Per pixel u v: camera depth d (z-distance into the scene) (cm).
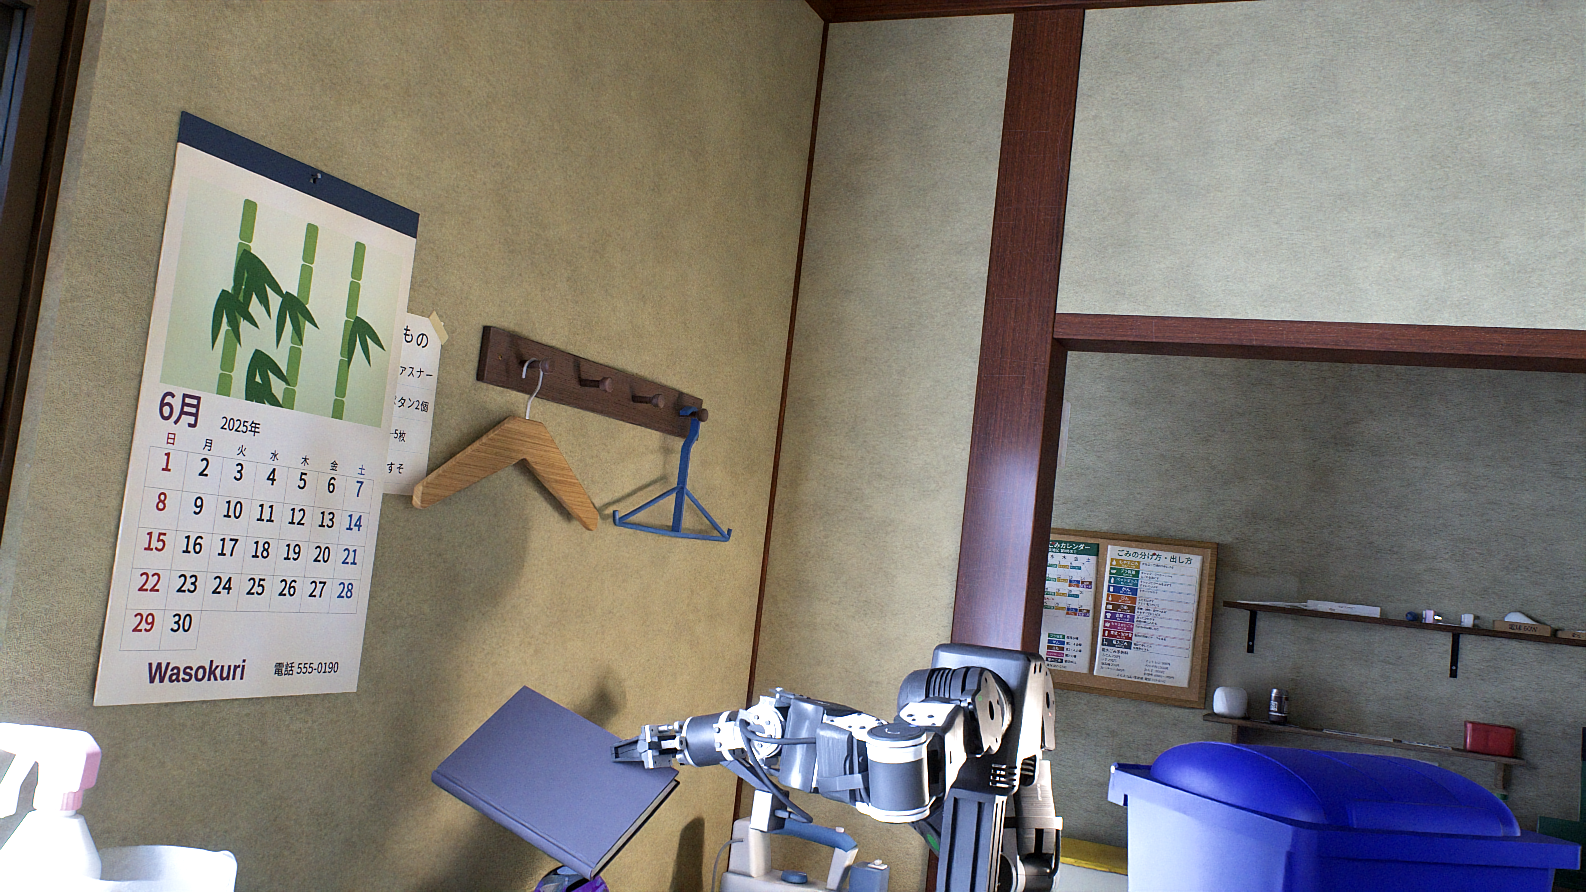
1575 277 214.8
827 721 142.1
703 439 234.7
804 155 265.4
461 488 168.3
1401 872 246.1
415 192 162.7
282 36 142.1
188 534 134.3
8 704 118.8
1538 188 218.4
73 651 124.3
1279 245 232.4
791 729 146.8
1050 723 183.8
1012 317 247.6
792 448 261.5
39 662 121.2
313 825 154.1
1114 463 459.0
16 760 114.3
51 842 112.3
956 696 152.7
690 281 226.6
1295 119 234.0
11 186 119.1
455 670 175.9
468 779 158.6
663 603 225.5
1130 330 239.7
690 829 240.1
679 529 220.5
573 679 201.9
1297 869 241.4
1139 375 459.5
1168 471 452.0
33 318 120.8
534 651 192.1
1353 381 433.9
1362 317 225.9
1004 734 162.7
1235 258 234.8
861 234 261.7
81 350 123.0
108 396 125.9
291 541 147.0
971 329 251.1
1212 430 448.3
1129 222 242.5
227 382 137.7
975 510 245.7
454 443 172.6
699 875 244.5
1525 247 218.0
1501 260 219.1
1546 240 217.0
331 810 156.6
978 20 258.2
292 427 146.2
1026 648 242.2
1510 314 217.6
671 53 215.9
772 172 252.7
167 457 131.5
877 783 134.8
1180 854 271.9
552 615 195.6
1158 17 245.2
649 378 216.4
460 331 172.2
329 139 149.3
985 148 254.5
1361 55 231.2
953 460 249.2
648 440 217.4
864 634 251.4
